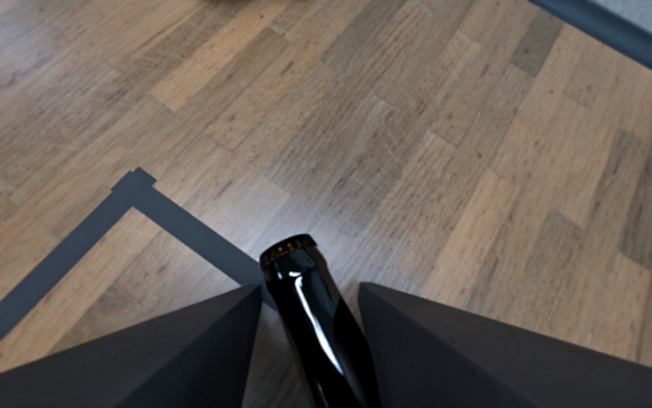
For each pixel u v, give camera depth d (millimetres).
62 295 103
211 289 109
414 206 126
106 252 109
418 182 130
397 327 60
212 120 130
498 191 133
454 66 153
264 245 115
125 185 117
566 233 129
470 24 164
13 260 105
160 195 117
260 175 124
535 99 151
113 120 126
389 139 136
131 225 113
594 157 143
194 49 141
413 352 51
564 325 117
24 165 116
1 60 130
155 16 145
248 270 112
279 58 144
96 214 113
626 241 131
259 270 112
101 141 122
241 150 127
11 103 124
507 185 134
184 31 144
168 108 130
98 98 128
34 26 137
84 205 114
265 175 124
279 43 147
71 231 110
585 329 117
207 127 129
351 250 118
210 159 124
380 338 73
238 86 137
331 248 117
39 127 122
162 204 116
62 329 100
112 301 104
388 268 117
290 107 136
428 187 130
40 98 126
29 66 130
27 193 113
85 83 130
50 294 103
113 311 103
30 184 114
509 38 163
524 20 169
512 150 140
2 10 138
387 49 152
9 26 135
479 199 130
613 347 116
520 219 129
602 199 136
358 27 155
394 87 145
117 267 108
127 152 122
